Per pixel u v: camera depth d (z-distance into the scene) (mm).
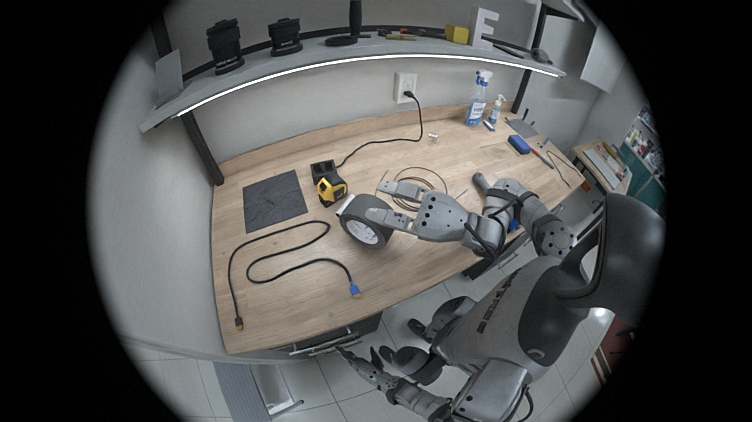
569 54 848
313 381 957
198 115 482
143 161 262
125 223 188
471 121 843
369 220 437
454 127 857
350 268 491
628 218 89
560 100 1230
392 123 810
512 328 215
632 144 1294
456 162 721
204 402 687
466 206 608
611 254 92
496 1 516
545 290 224
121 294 136
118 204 175
